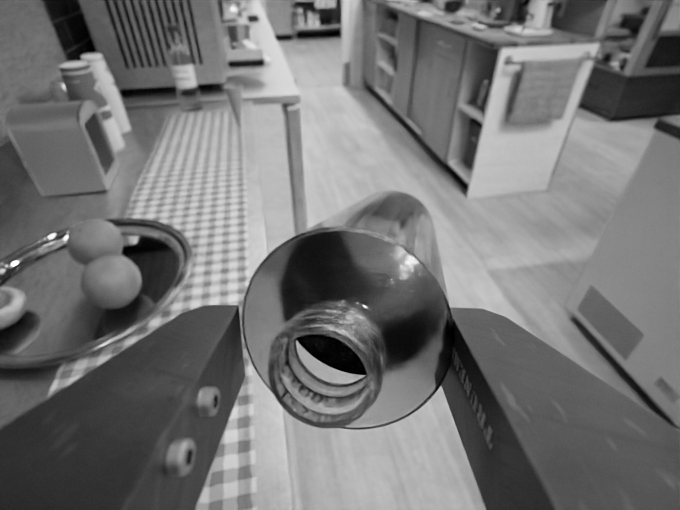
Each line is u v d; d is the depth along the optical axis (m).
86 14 1.092
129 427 0.068
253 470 0.352
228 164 0.855
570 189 2.576
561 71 2.009
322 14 7.257
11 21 0.862
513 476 0.067
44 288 0.544
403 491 1.153
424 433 1.290
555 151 2.402
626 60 3.377
